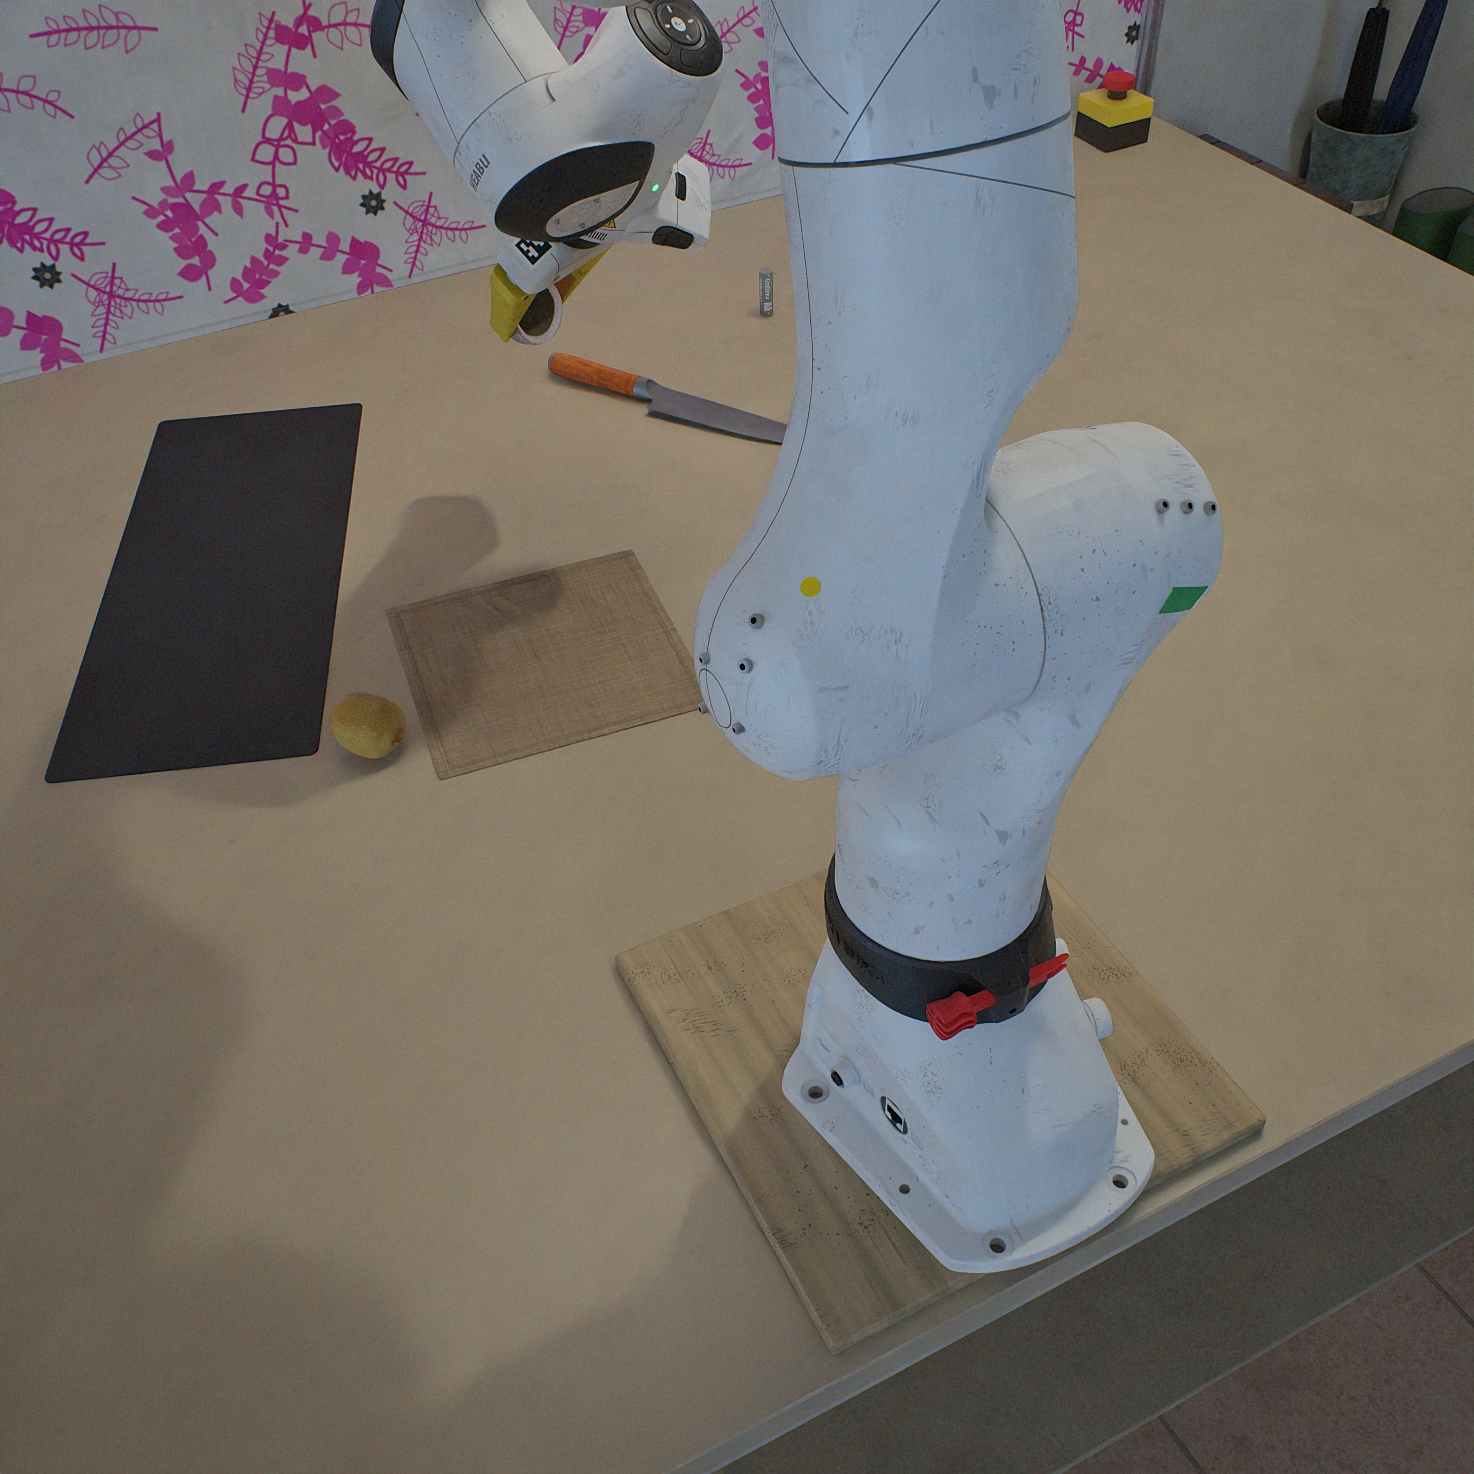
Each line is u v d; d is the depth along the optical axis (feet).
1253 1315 4.339
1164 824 3.279
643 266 5.413
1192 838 3.245
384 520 4.256
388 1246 2.596
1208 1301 4.375
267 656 3.808
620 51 2.845
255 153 4.839
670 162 3.130
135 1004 3.004
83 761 3.538
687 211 3.396
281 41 4.666
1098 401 4.611
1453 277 5.143
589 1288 2.526
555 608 3.918
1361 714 3.521
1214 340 4.871
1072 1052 2.490
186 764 3.518
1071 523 1.957
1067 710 2.121
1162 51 8.521
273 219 4.998
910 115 1.599
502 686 3.691
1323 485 4.232
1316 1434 4.803
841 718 1.859
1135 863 3.197
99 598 4.024
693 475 4.377
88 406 4.793
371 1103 2.813
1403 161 9.431
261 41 4.639
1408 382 4.635
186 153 4.742
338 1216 2.641
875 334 1.739
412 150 5.069
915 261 1.680
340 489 4.374
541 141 2.833
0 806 3.441
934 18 1.554
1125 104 5.958
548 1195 2.658
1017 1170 2.439
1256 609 3.826
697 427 4.575
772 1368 2.415
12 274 4.728
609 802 3.385
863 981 2.489
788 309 5.129
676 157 3.125
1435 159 9.218
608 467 4.424
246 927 3.145
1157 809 3.313
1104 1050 2.801
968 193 1.641
